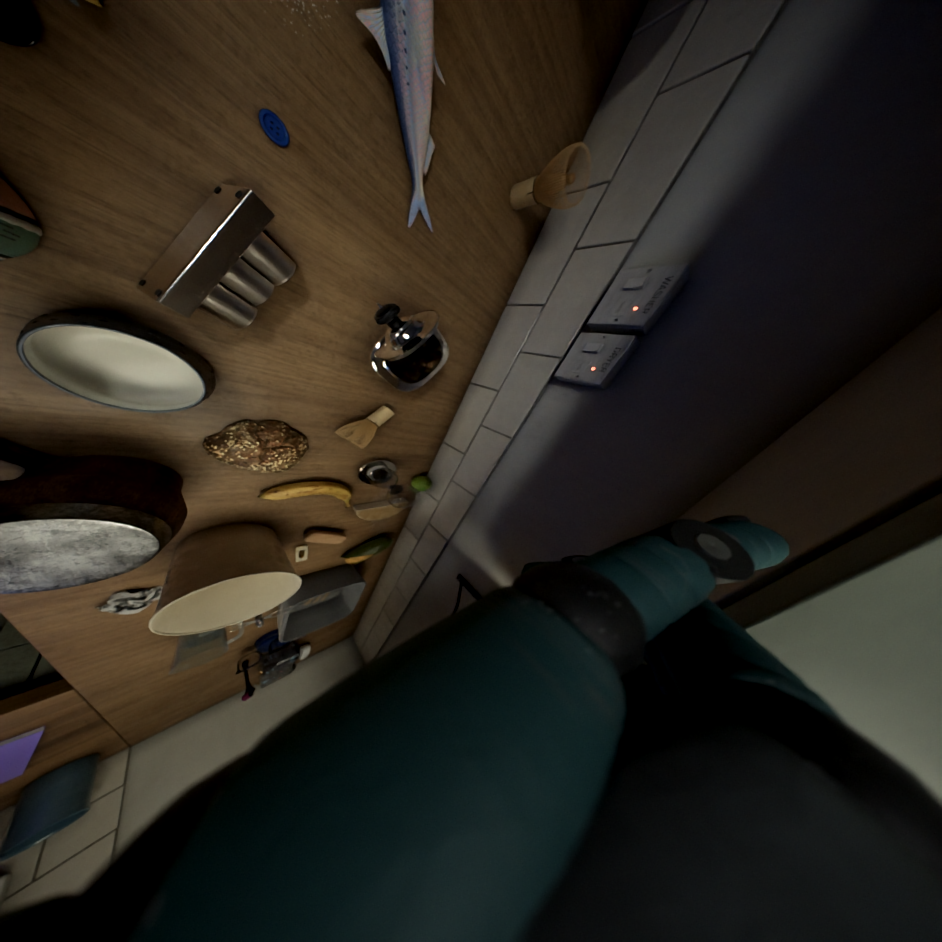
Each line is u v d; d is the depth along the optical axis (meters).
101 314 0.216
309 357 0.339
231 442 0.332
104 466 0.260
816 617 0.062
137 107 0.178
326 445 0.440
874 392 0.147
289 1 0.185
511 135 0.312
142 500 0.239
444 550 0.651
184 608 0.364
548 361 0.415
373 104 0.236
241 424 0.334
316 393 0.374
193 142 0.198
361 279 0.317
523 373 0.449
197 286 0.212
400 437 0.530
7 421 0.231
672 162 0.295
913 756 0.054
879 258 0.213
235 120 0.202
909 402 0.103
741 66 0.255
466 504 0.571
